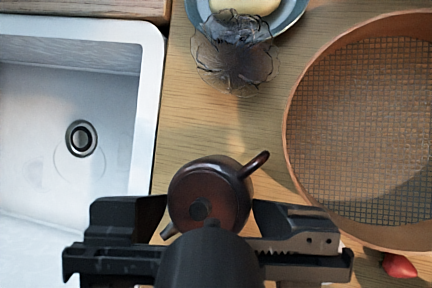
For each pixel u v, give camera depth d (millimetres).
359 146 255
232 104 287
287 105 220
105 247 157
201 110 295
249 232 288
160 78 306
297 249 155
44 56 505
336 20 259
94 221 163
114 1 304
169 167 307
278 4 253
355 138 259
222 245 126
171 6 306
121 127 579
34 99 631
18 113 644
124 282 156
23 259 496
